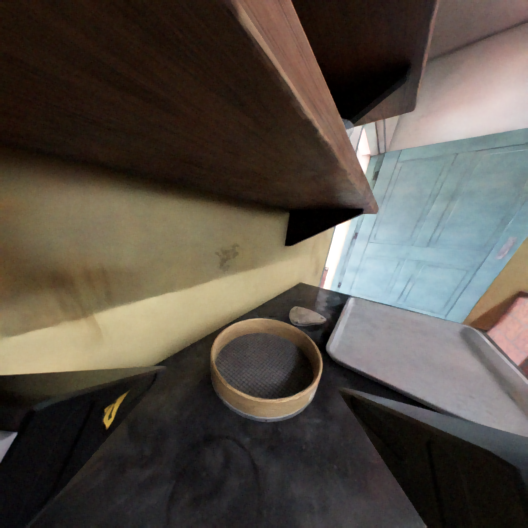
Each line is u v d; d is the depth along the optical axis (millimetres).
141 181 199
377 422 55
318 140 95
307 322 438
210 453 184
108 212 185
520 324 1193
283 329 370
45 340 178
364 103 333
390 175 1465
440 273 1444
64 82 63
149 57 51
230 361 305
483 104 1183
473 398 260
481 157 1165
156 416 216
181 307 302
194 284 309
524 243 1229
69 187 158
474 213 1247
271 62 52
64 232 165
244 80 58
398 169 1431
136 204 203
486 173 1169
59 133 102
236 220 340
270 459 181
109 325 221
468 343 393
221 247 331
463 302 1405
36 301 164
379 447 51
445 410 222
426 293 1535
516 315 1249
